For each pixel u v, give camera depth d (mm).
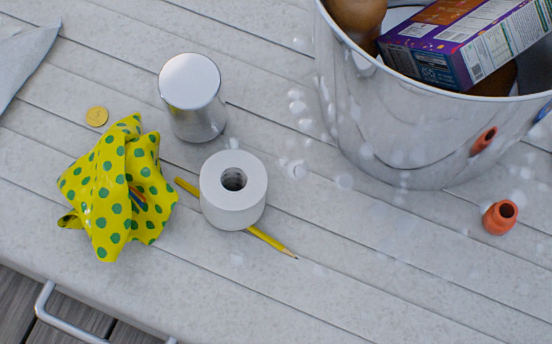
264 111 852
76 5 896
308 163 836
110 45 879
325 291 789
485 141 655
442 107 579
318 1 570
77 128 851
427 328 776
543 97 547
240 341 777
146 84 867
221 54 874
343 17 740
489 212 789
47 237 812
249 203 764
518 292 787
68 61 877
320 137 842
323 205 818
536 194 820
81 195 753
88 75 871
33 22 890
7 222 818
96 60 877
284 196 821
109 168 762
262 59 875
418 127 635
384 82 581
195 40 883
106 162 764
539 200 817
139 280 797
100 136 847
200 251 803
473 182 824
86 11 893
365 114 669
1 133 846
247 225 802
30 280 1366
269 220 816
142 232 805
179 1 896
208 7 893
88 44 880
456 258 799
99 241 744
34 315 1349
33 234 813
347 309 783
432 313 781
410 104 594
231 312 786
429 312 781
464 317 782
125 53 876
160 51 876
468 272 794
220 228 803
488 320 781
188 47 877
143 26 886
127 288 795
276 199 820
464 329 776
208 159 781
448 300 788
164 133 845
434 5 795
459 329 776
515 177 826
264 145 843
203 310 787
